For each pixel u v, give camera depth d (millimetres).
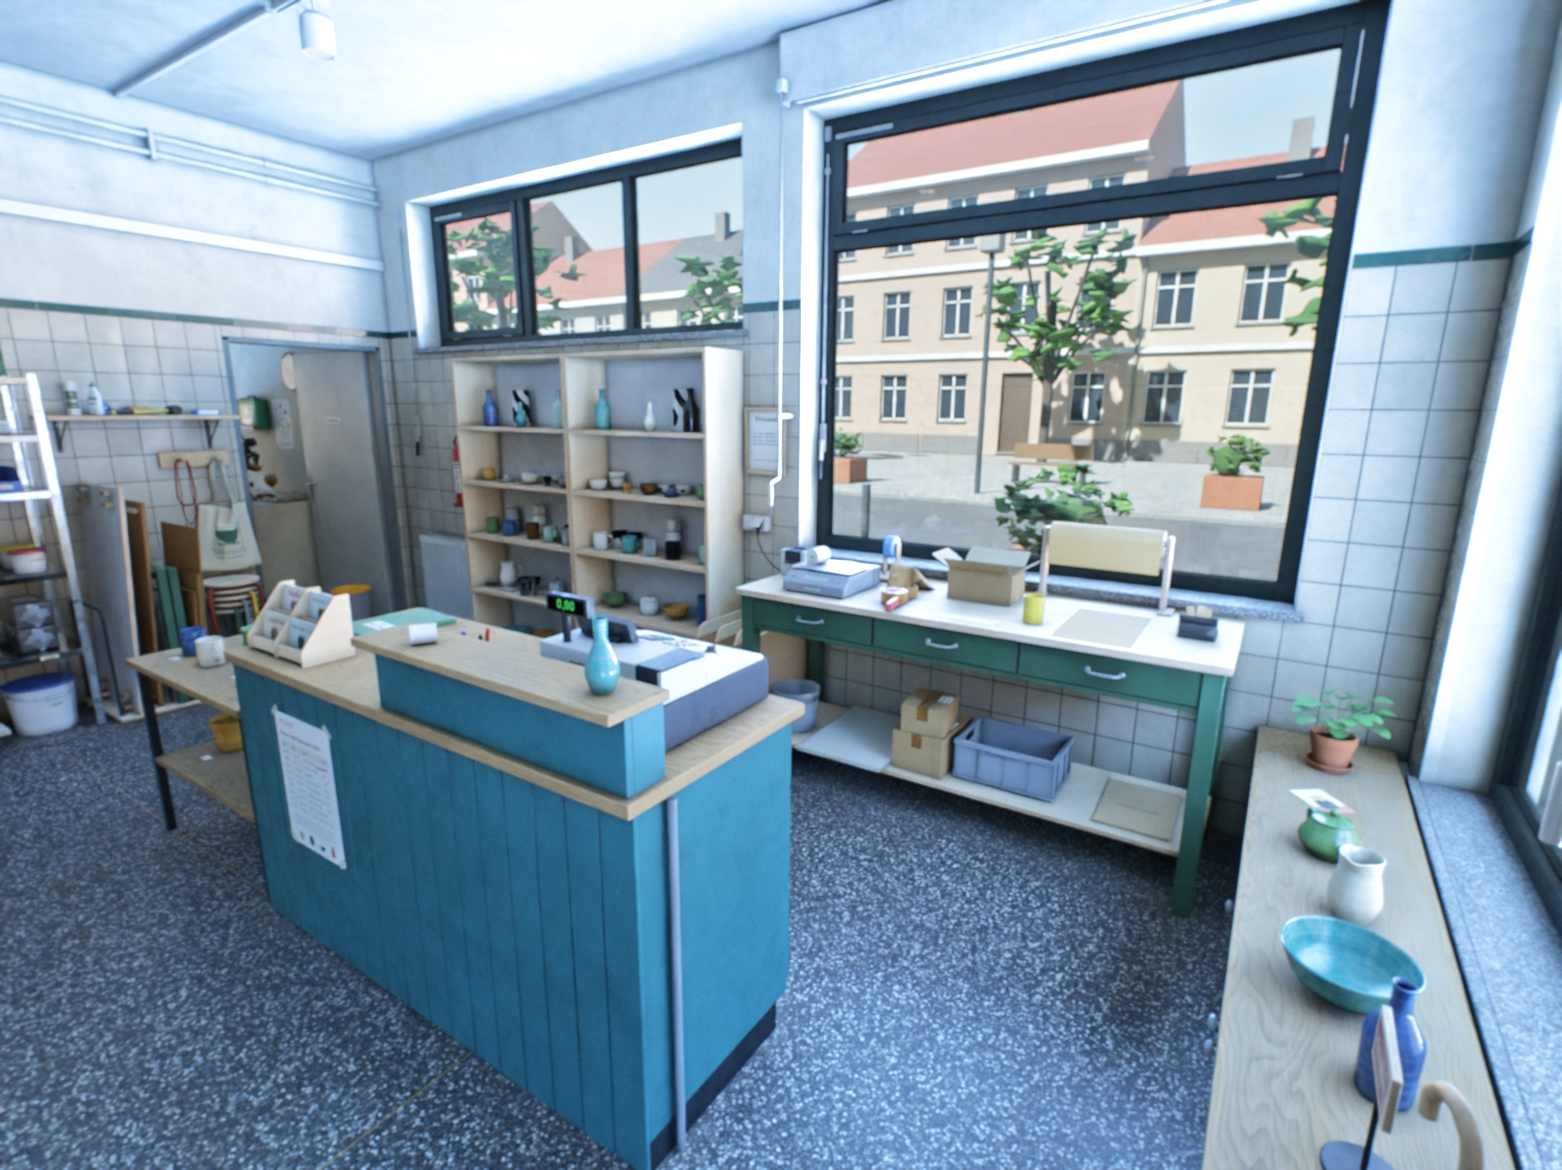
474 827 1797
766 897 1985
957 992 2263
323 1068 1986
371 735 1984
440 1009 2054
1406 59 2401
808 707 3544
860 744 3411
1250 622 2917
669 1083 1727
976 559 3311
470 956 1917
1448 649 2414
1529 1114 1316
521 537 4861
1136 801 2952
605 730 1483
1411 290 2494
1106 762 3311
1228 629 2789
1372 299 2551
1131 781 3134
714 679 1801
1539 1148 1256
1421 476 2566
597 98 4145
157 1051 2034
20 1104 1877
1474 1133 877
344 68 3843
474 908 1864
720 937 1826
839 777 3577
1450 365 2476
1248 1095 1351
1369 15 2552
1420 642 2649
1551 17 2220
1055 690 3375
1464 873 2005
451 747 1755
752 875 1912
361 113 4435
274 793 2387
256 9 3275
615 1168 1732
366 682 2100
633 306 4494
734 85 3684
